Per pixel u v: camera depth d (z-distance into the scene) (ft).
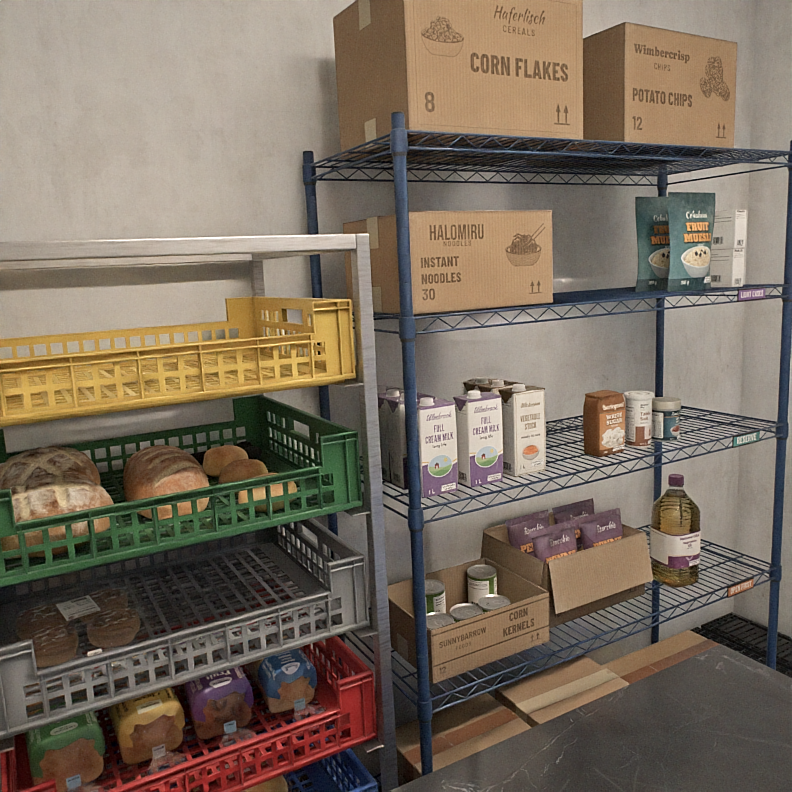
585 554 5.884
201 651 3.786
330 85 5.680
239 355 3.679
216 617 4.410
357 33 4.878
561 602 5.733
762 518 8.635
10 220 4.737
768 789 3.376
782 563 8.481
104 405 3.372
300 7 5.485
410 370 4.523
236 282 5.519
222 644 3.838
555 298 5.878
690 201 5.973
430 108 4.519
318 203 5.758
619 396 5.708
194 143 5.237
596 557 5.937
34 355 4.642
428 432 4.837
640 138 5.387
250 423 5.410
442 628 5.097
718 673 4.326
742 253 6.218
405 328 4.466
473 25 4.587
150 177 5.122
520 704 6.197
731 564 9.019
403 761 5.644
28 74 4.680
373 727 4.382
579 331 7.285
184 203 5.257
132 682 3.630
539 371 7.097
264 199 5.541
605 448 5.677
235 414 5.341
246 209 5.484
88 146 4.904
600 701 4.109
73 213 4.912
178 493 3.604
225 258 5.242
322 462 3.963
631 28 5.201
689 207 5.948
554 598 5.703
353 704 4.296
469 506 6.892
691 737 3.765
